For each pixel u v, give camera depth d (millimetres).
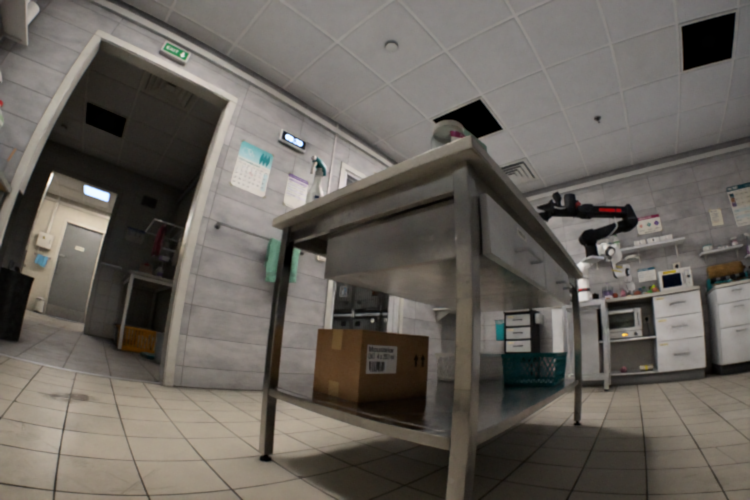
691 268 2513
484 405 793
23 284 1535
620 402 1660
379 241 790
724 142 2372
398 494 687
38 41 1202
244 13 1943
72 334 2899
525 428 1332
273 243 2313
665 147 2782
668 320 2285
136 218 4219
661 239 2702
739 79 1578
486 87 2544
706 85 1820
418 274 784
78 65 1434
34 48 1188
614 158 3199
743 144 2162
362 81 2622
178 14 1876
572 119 2734
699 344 1998
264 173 2468
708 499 339
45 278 4760
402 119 3079
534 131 3007
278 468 792
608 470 683
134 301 4008
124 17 1668
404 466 896
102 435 680
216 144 2178
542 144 3189
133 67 2324
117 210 4009
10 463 322
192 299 1894
